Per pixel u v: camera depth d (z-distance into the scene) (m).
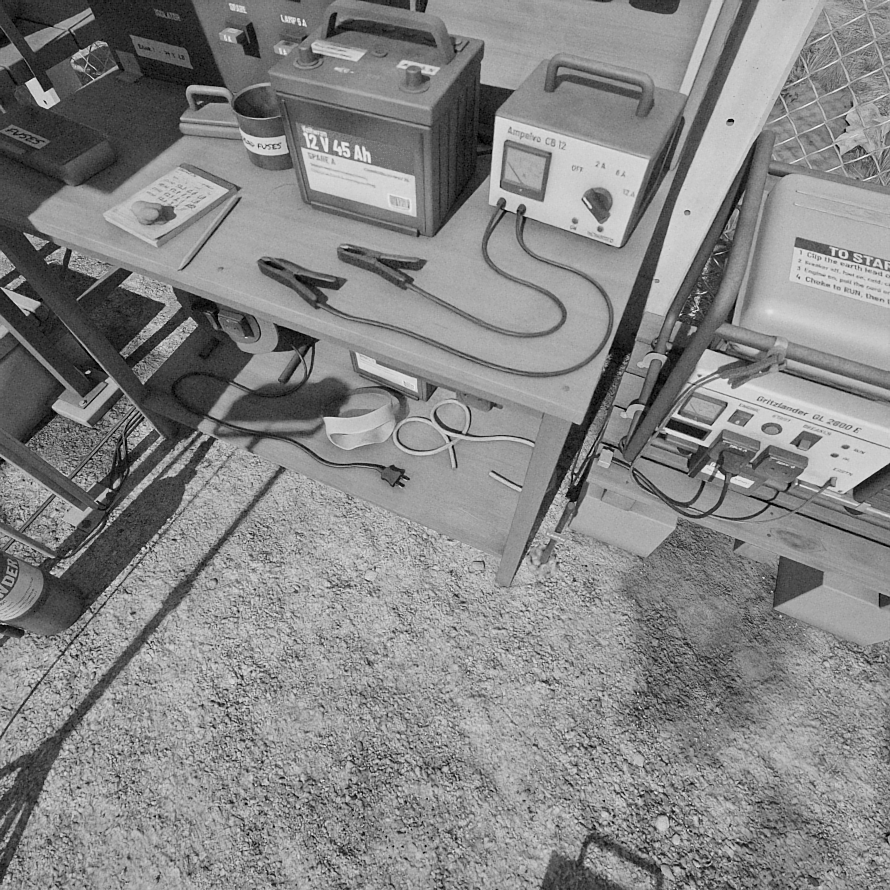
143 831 0.967
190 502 1.305
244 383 1.283
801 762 1.032
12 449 1.018
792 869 0.947
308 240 0.724
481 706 1.078
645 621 1.167
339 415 1.237
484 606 1.181
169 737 1.045
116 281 1.395
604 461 1.053
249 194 0.775
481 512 1.114
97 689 1.088
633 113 0.645
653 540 1.157
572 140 0.625
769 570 1.229
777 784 1.013
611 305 0.658
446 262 0.703
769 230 0.797
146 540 1.254
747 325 0.734
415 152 0.630
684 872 0.944
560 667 1.117
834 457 0.805
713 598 1.194
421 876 0.938
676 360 1.212
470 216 0.753
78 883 0.929
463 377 0.619
